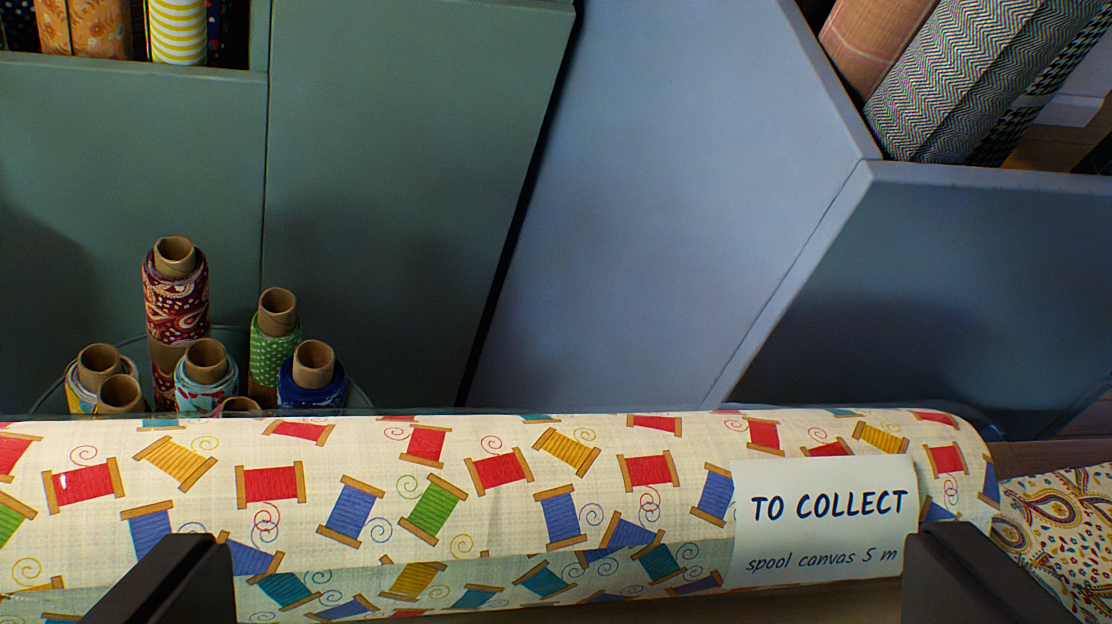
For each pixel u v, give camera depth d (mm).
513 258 1232
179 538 119
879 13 584
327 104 981
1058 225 612
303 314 1229
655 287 822
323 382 881
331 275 1181
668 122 799
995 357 730
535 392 1141
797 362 686
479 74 985
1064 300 684
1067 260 645
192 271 908
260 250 1127
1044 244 626
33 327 1161
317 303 1217
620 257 896
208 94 947
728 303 702
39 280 1102
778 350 669
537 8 939
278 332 954
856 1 592
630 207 874
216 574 118
